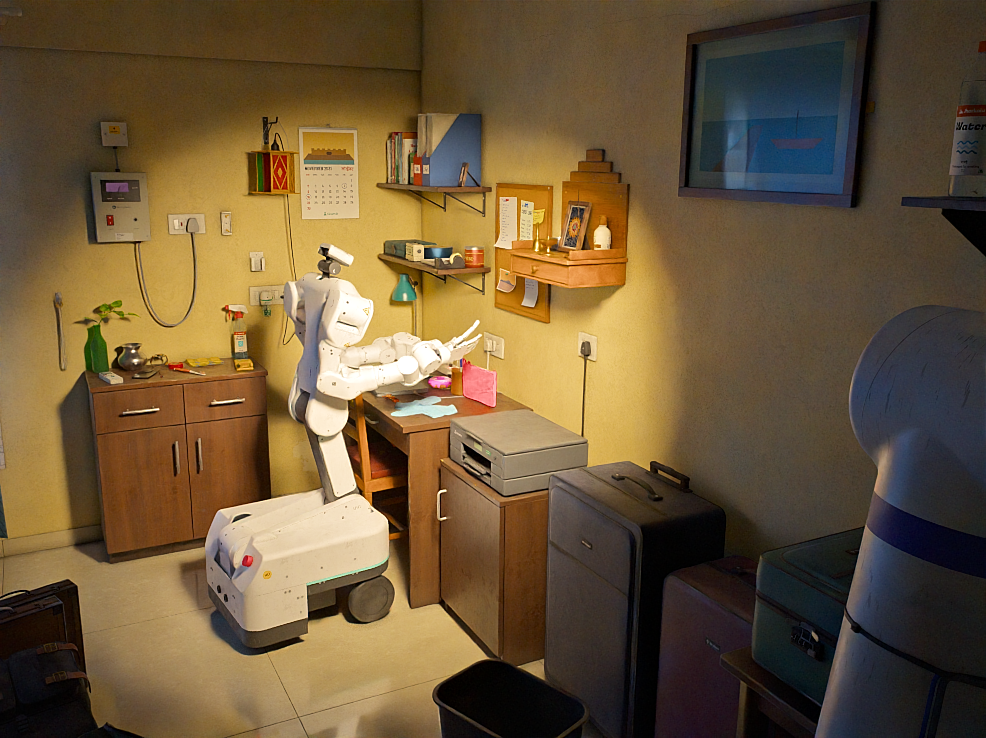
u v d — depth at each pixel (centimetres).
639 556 242.1
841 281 216.3
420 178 379.1
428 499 338.2
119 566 378.7
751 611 215.8
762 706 178.8
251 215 405.9
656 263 280.0
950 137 187.4
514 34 345.2
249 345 417.6
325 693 290.5
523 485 295.7
